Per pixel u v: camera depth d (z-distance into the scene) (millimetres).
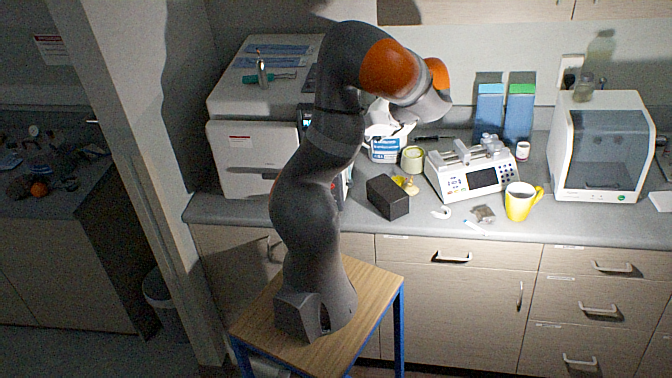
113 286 2367
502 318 2039
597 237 1699
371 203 1909
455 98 2147
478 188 1872
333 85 1228
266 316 1623
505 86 2081
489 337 2124
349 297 1574
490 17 1592
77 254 2261
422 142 2161
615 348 2036
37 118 2559
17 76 2447
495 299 1979
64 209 2100
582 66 1984
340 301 1539
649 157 1670
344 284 1548
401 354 1922
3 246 2305
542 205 1827
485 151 1935
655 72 1958
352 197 1943
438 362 2287
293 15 2041
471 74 2072
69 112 2516
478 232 1761
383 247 1906
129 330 2572
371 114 1639
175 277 2047
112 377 2533
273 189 1397
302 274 1429
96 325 2590
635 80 1987
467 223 1789
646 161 1681
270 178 1751
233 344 1630
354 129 1249
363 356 2354
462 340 2165
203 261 2123
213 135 1733
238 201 1982
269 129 1681
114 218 2344
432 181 1931
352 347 1515
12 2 2215
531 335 2072
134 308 2537
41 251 2287
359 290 1666
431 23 1632
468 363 2255
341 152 1261
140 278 2574
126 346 2655
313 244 1331
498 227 1766
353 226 1836
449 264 1904
